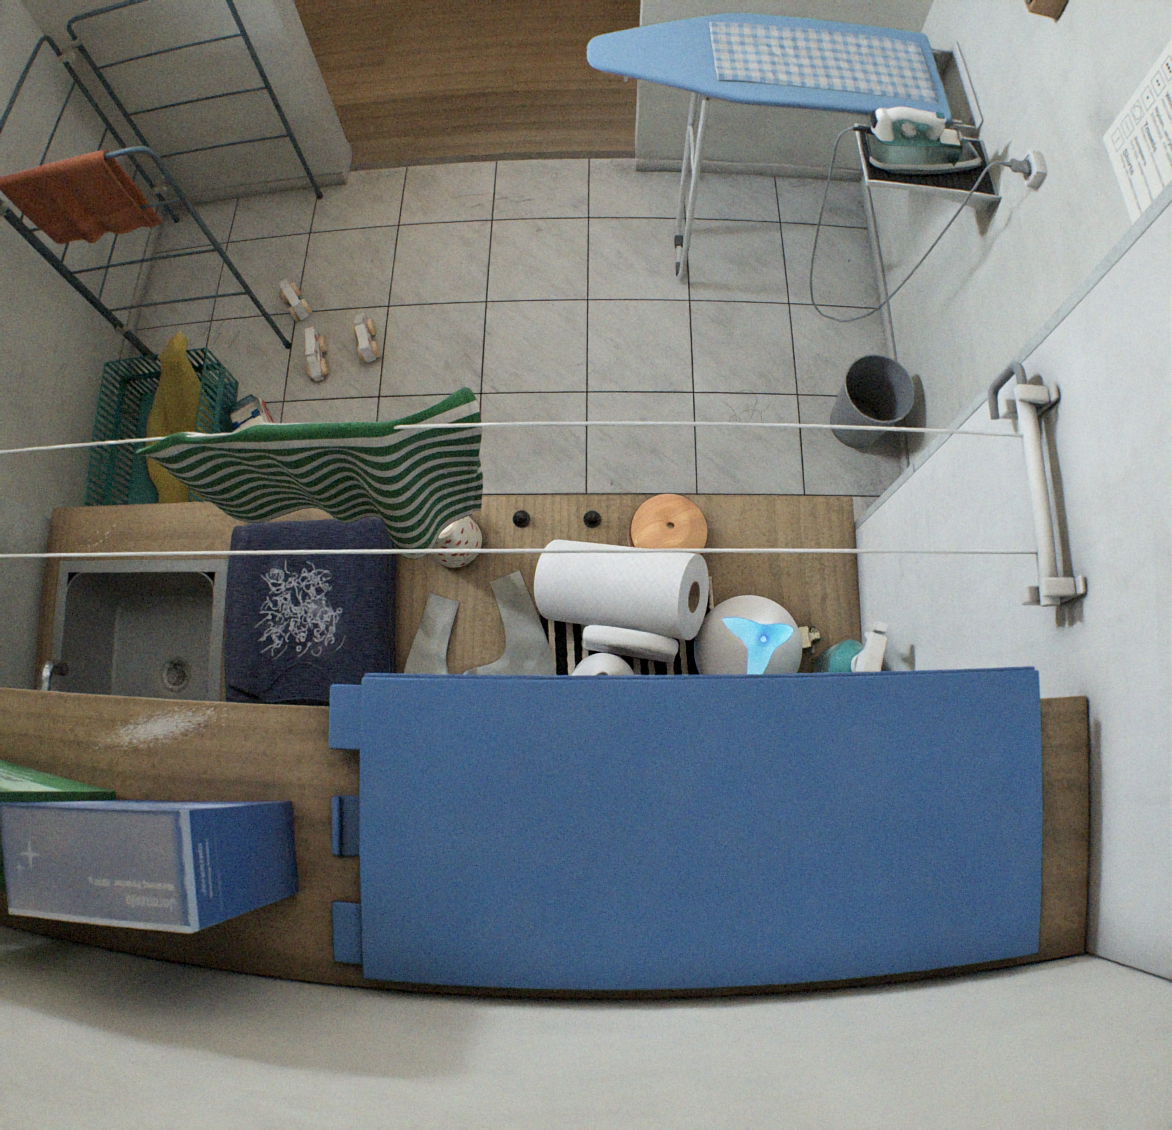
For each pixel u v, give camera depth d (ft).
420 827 2.077
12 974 1.646
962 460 3.188
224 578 4.694
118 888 1.486
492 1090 1.414
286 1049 1.531
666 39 5.508
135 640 5.235
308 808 2.160
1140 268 1.844
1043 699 2.212
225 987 1.927
